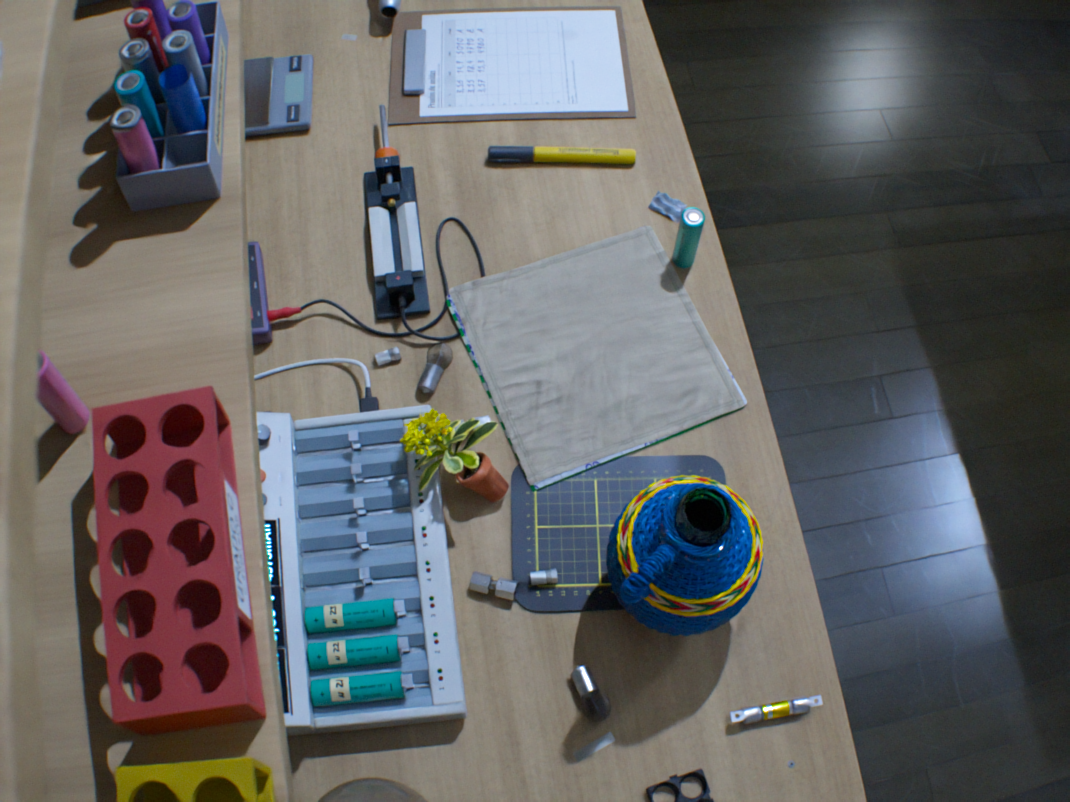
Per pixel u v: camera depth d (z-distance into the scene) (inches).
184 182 23.51
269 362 37.49
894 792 59.83
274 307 38.43
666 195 40.52
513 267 39.33
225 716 18.58
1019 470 68.85
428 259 39.40
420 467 34.82
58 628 19.91
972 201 78.25
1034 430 70.14
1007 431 70.06
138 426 20.94
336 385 37.17
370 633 32.48
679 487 30.93
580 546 34.82
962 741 61.11
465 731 32.31
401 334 37.91
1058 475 68.74
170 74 22.92
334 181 40.84
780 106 81.44
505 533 35.07
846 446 69.34
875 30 85.70
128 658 18.16
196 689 19.39
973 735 61.26
